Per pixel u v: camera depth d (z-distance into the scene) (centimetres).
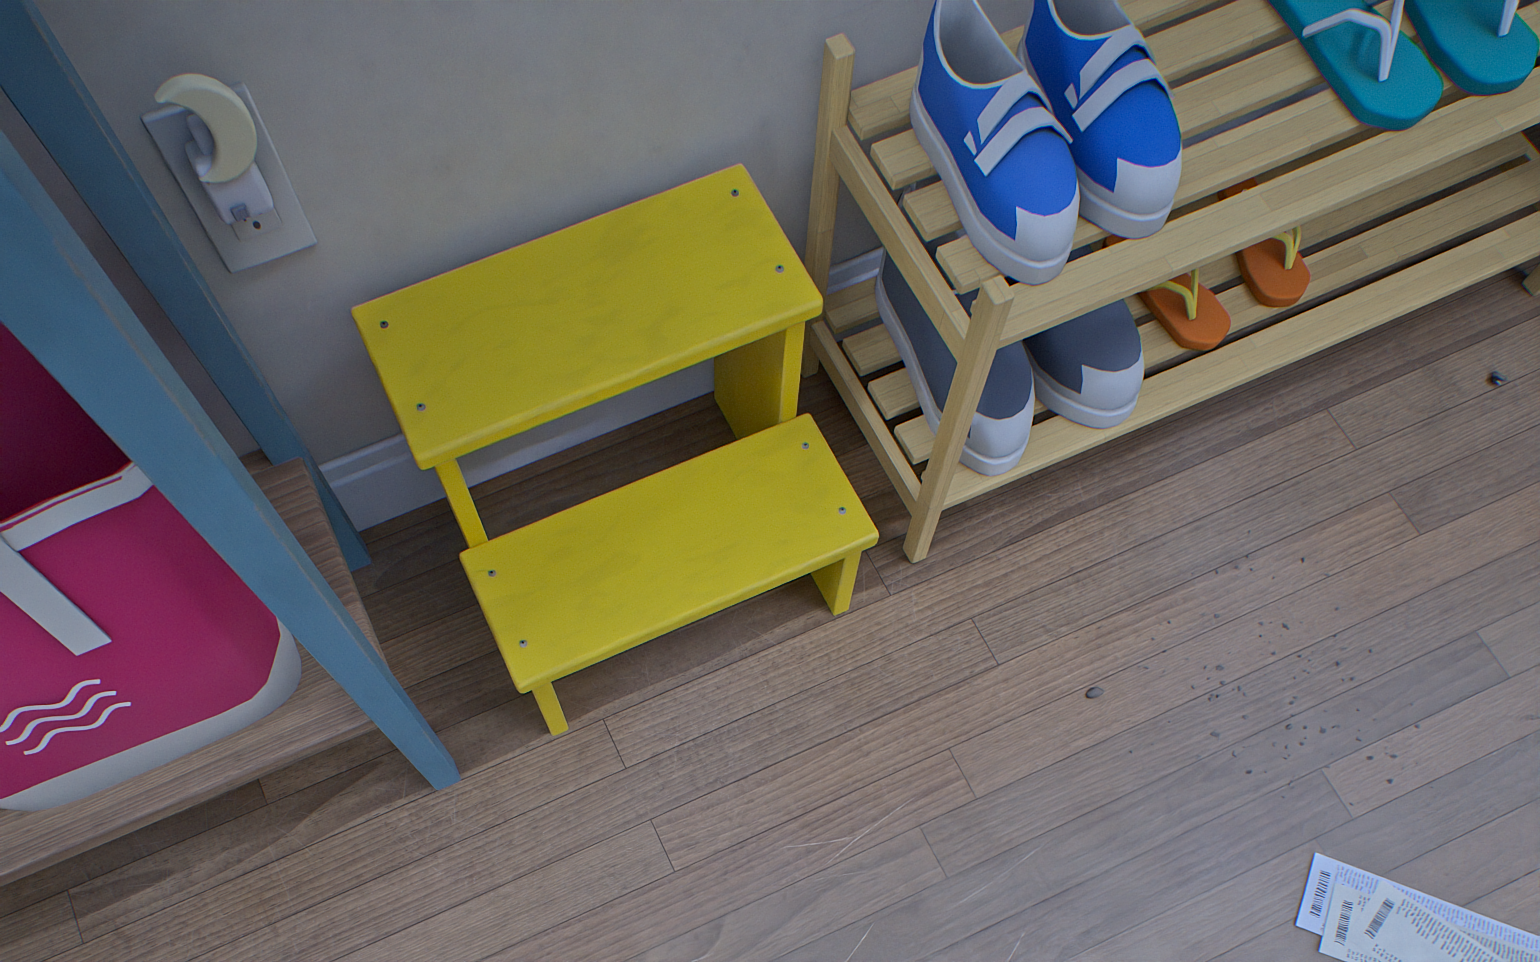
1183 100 80.1
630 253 79.5
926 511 93.0
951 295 76.4
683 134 80.0
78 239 40.2
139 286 72.2
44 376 62.8
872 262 100.7
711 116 79.7
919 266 77.2
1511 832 93.6
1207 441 105.1
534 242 79.8
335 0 62.1
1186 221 76.9
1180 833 93.7
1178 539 102.0
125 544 56.6
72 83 55.0
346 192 72.5
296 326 80.3
